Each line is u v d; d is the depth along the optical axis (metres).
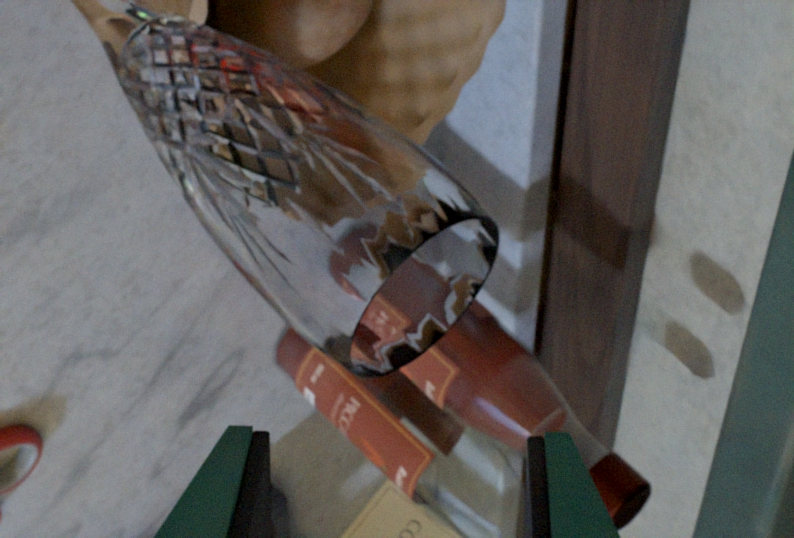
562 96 1.021
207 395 1.046
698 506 1.177
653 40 0.887
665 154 0.975
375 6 0.866
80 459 0.993
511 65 0.948
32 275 0.859
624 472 0.935
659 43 0.887
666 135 0.960
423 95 0.870
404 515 1.299
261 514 0.230
